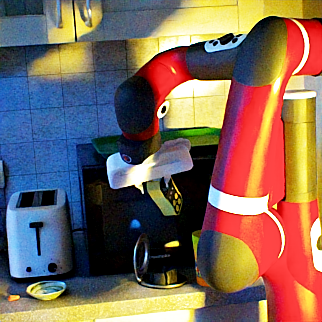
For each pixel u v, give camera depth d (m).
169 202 1.815
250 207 1.314
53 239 1.902
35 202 1.965
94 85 2.267
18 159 2.274
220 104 2.335
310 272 1.500
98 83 2.267
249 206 1.312
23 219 1.888
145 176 1.741
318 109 2.263
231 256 1.339
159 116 1.625
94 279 1.916
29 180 2.291
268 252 1.411
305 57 1.283
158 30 1.944
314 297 1.507
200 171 1.921
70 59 2.242
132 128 1.603
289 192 1.478
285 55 1.250
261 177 1.303
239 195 1.305
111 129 2.299
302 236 1.487
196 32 1.960
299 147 1.454
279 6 2.315
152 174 1.741
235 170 1.297
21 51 2.216
